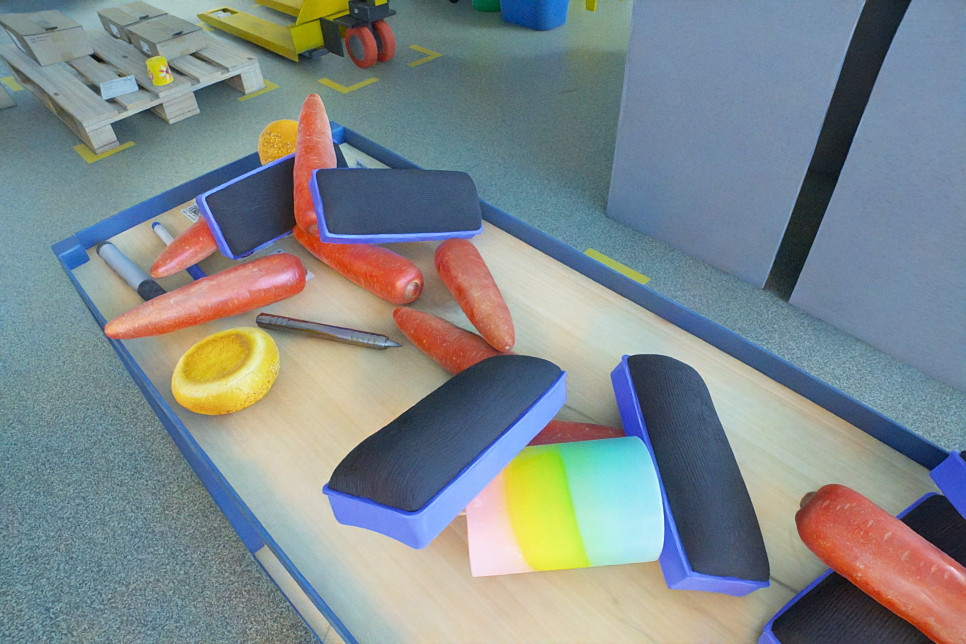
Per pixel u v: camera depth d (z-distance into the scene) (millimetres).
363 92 2708
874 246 1399
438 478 271
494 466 305
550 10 3128
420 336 449
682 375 381
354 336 467
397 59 2975
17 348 1609
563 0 3154
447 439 286
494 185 2128
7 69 3101
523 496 308
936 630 259
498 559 308
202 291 470
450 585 341
